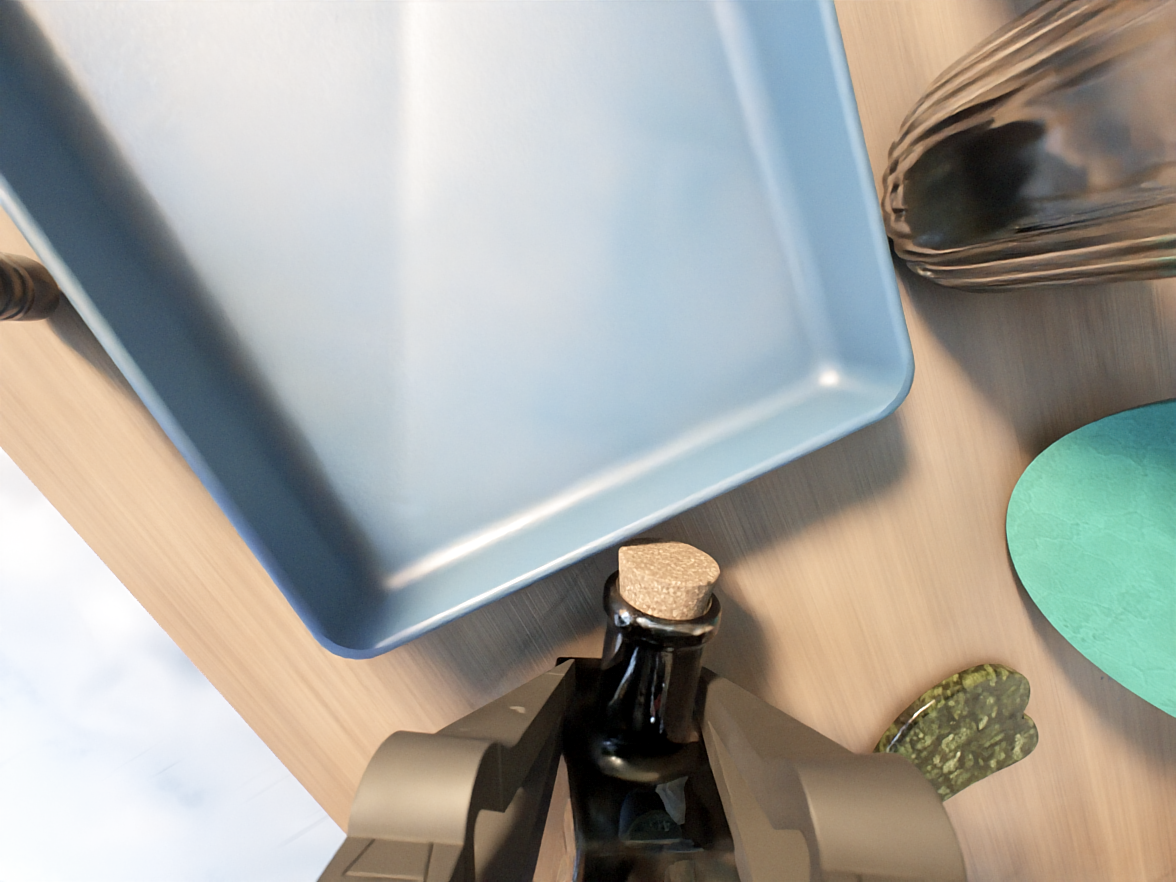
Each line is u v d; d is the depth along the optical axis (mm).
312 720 152
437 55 110
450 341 125
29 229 87
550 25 111
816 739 93
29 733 199
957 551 170
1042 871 221
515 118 115
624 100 117
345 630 120
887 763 73
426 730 159
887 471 158
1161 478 126
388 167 114
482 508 138
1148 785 217
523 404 132
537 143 117
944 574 172
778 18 106
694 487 121
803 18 100
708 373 137
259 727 150
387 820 72
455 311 124
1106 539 141
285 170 111
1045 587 160
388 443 130
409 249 119
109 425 124
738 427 138
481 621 152
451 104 113
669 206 125
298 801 224
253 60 106
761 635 168
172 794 214
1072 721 200
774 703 176
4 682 192
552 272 125
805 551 162
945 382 153
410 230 118
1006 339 153
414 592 132
